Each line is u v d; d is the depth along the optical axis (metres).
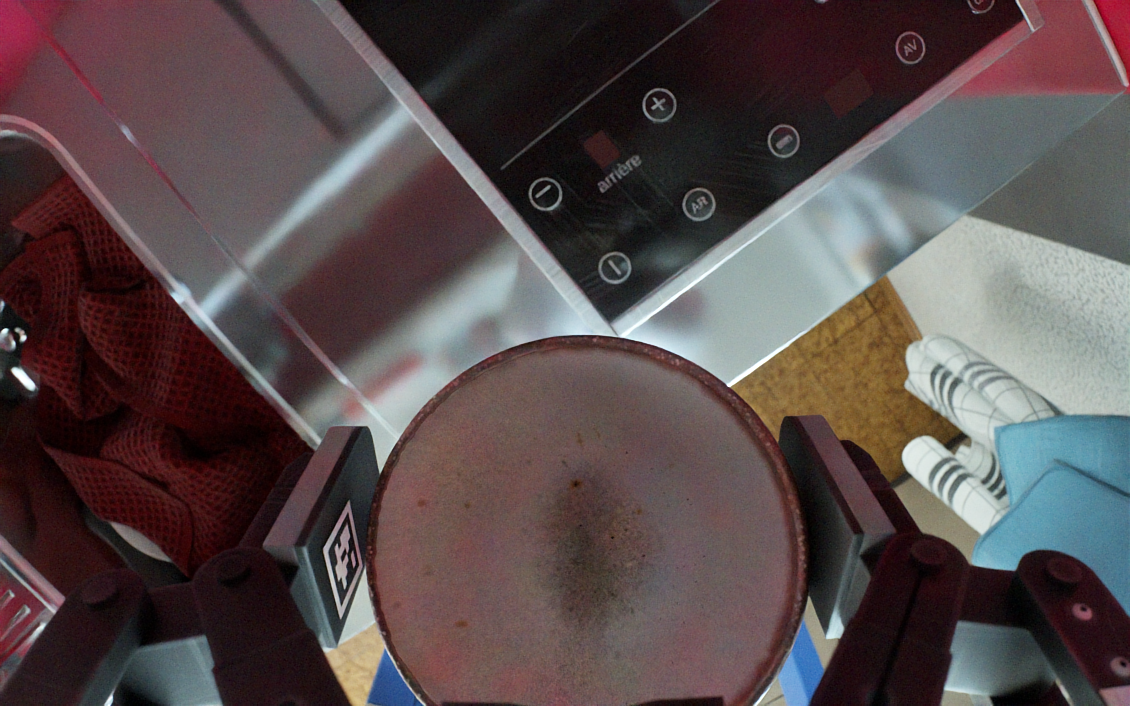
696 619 0.140
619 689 0.132
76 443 0.551
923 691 0.059
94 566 0.511
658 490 0.157
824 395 1.344
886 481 0.108
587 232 0.342
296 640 0.069
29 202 0.444
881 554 0.085
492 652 0.135
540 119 0.323
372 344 0.369
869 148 0.323
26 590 0.460
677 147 0.326
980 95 0.314
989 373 0.606
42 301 0.501
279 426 0.560
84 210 0.490
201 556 0.539
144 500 0.533
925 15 0.299
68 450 0.545
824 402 1.349
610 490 0.160
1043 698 0.080
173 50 0.314
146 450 0.489
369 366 0.374
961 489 0.605
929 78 0.309
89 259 0.509
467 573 0.145
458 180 0.338
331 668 0.065
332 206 0.343
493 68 0.315
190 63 0.317
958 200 0.334
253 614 0.078
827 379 1.332
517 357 0.121
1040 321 0.670
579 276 0.350
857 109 0.317
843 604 0.096
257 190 0.341
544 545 0.159
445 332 0.366
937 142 0.324
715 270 0.351
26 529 0.475
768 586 0.120
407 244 0.350
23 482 0.494
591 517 0.159
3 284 0.493
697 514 0.150
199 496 0.504
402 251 0.351
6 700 0.062
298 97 0.324
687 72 0.314
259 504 0.556
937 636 0.071
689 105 0.319
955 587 0.078
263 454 0.544
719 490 0.142
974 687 0.082
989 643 0.078
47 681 0.066
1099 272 0.491
